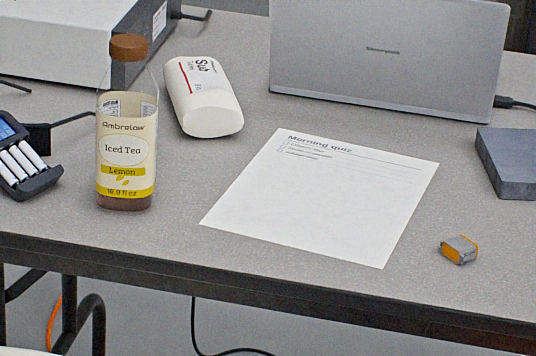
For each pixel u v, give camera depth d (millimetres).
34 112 1670
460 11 1596
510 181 1540
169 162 1574
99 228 1424
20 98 1705
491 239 1465
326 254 1409
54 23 1698
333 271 1380
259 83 1804
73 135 1620
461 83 1689
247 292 1411
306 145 1641
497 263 1419
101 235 1411
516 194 1549
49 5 1749
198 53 1884
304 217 1478
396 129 1704
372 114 1740
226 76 1817
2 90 1723
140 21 1748
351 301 1350
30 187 1453
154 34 1834
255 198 1509
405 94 1728
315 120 1711
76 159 1564
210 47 1907
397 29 1641
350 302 1351
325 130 1686
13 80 1753
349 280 1367
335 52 1696
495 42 1622
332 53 1699
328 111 1739
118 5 1768
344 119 1720
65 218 1438
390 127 1708
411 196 1541
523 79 1886
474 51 1642
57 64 1724
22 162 1486
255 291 1408
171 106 1717
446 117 1739
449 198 1545
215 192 1516
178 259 1379
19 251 1448
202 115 1611
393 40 1657
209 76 1671
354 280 1367
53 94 1723
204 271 1371
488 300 1352
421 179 1582
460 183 1581
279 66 1739
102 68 1713
